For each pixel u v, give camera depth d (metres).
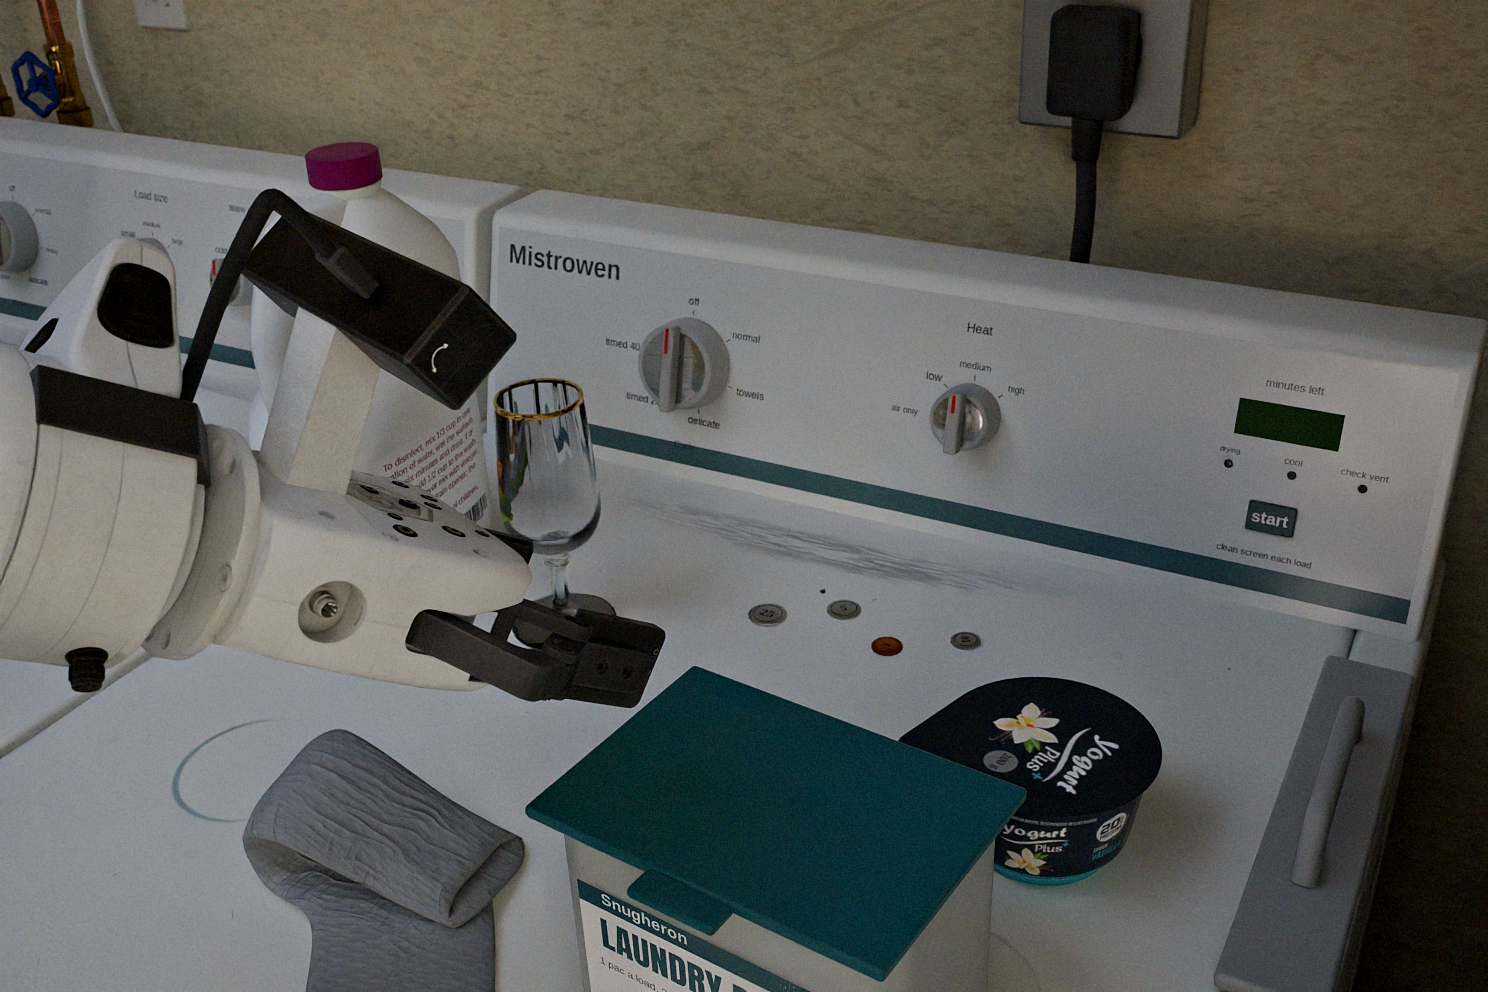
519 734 0.833
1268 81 1.013
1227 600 0.925
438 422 0.929
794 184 1.222
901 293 0.980
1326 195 1.028
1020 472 0.969
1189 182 1.068
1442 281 1.016
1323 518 0.887
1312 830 0.689
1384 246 1.024
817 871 0.564
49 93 1.461
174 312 0.467
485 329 0.445
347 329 0.458
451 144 1.373
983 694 0.750
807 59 1.167
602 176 1.309
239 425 1.146
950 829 0.582
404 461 0.906
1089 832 0.684
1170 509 0.929
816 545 1.001
